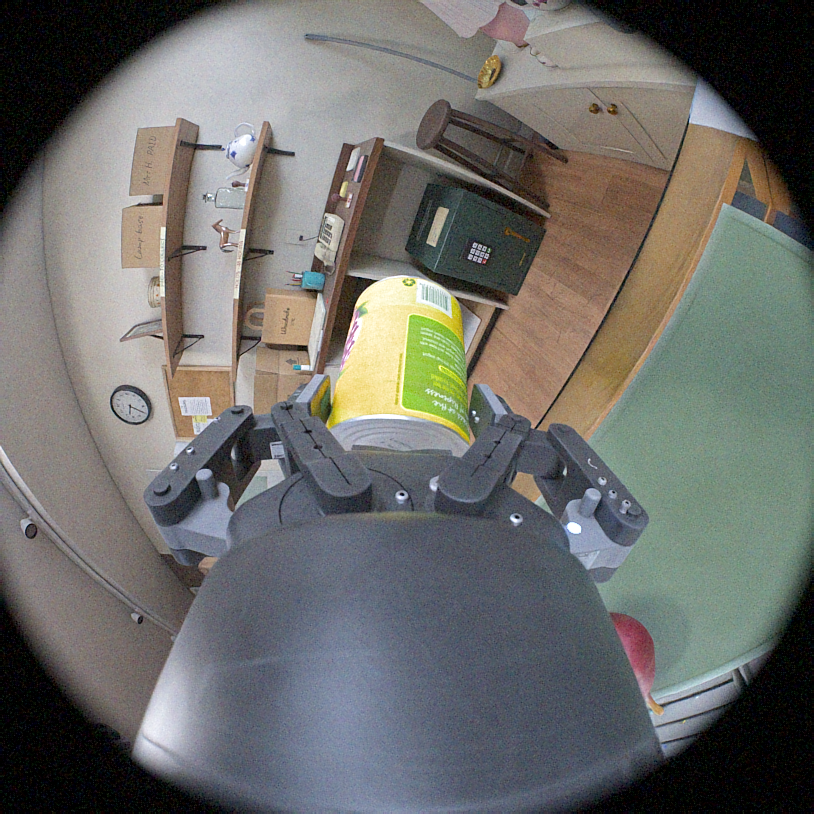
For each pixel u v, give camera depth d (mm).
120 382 1386
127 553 1823
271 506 67
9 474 642
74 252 833
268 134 840
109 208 813
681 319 146
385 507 71
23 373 734
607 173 884
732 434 115
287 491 72
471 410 157
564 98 567
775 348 86
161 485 63
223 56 577
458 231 1152
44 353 903
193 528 64
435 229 1217
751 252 90
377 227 1407
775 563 72
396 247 1511
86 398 1324
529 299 1389
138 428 1627
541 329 1331
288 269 1405
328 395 152
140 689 1362
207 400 1698
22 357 715
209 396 1688
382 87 910
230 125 834
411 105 1004
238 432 98
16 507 719
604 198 931
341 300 1605
